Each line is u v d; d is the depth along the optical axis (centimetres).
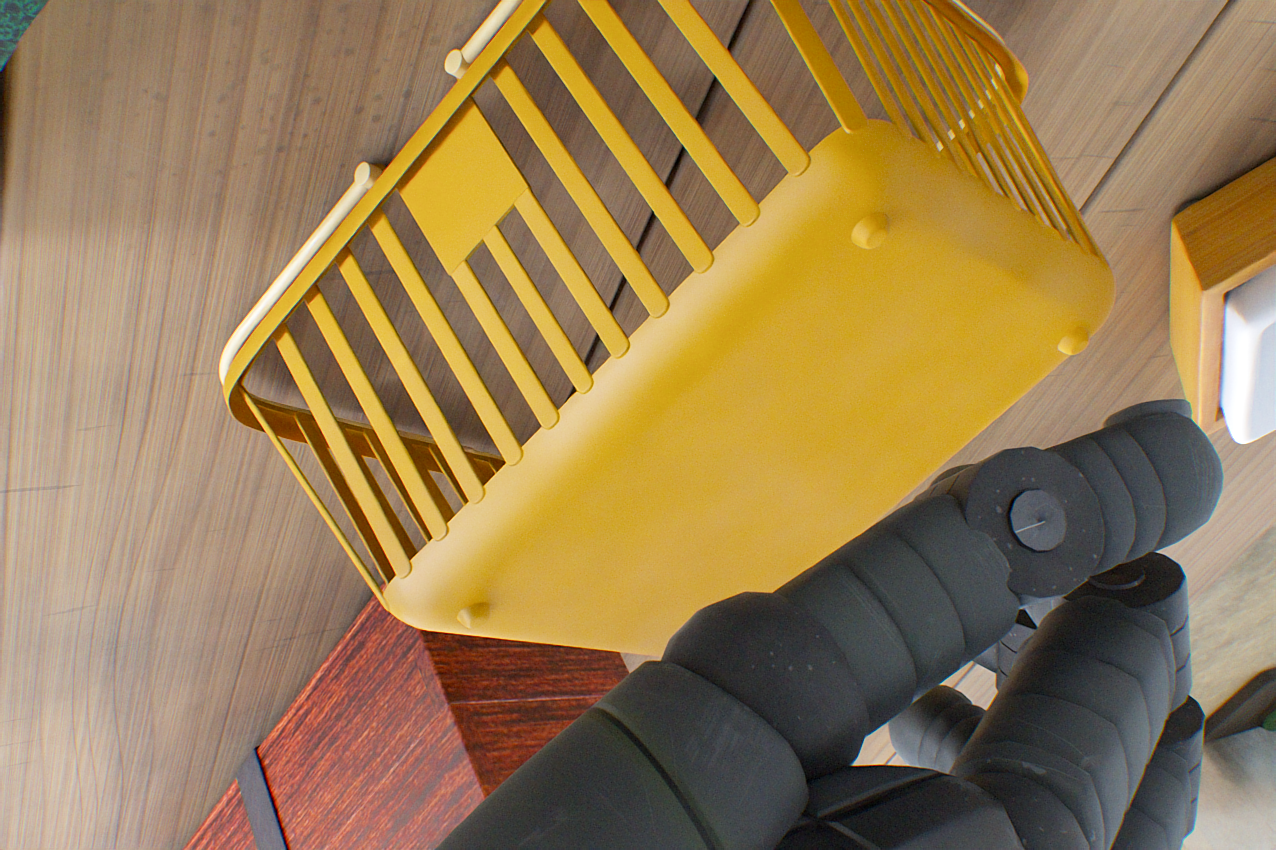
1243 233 44.1
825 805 14.3
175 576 39.5
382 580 43.9
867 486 33.4
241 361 32.7
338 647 44.8
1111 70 39.3
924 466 33.9
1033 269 29.4
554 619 32.2
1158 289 49.8
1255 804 475.2
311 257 31.8
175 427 35.0
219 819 49.4
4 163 27.6
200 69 27.6
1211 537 71.4
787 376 28.5
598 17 28.0
